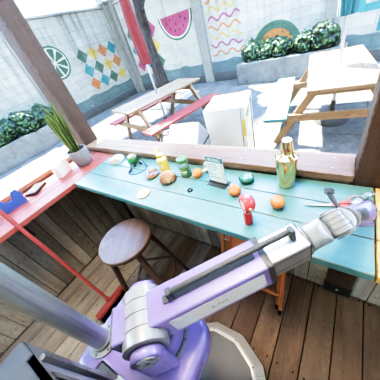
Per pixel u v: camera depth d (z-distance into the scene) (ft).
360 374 3.509
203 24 18.653
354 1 7.147
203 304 1.591
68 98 5.571
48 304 1.526
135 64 25.499
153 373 1.688
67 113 5.607
